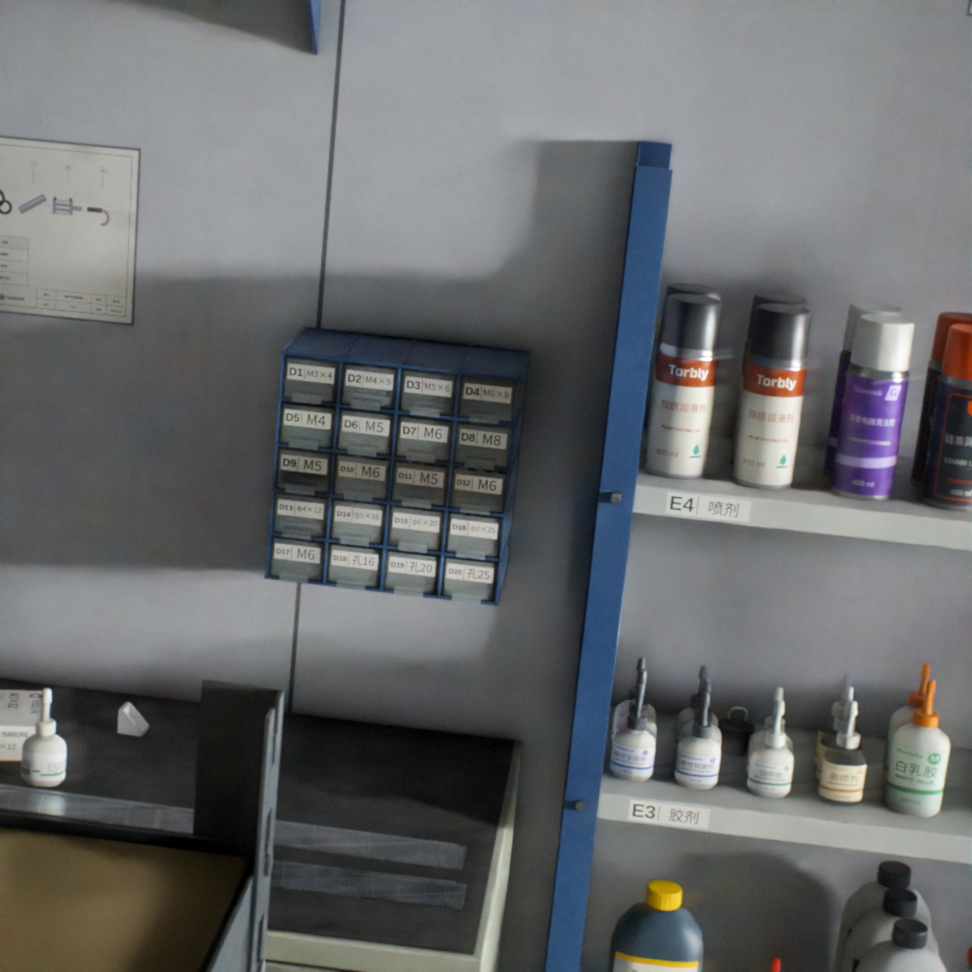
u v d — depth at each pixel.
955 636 2.585
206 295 2.558
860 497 2.298
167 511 2.631
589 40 2.444
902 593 2.577
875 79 2.427
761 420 2.286
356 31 2.464
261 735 0.913
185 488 2.622
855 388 2.280
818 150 2.453
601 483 2.272
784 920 2.698
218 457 2.608
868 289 2.488
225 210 2.530
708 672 2.624
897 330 2.253
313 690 2.675
